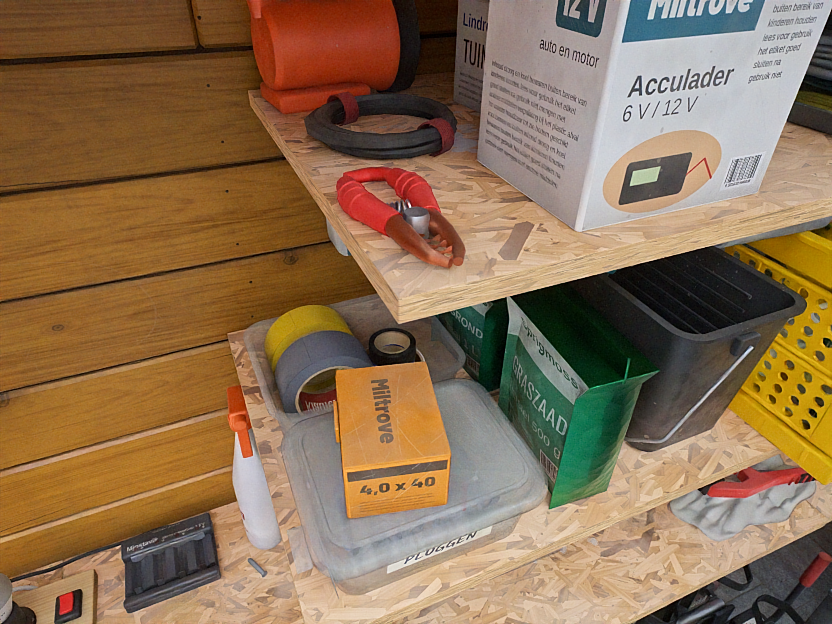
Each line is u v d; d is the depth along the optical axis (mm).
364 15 556
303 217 765
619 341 510
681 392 565
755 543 946
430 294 317
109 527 924
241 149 683
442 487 465
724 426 672
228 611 842
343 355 598
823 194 430
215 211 712
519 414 604
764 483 976
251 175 705
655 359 556
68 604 811
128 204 666
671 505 989
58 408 773
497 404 695
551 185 387
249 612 841
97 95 595
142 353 779
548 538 549
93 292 707
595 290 613
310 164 464
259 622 829
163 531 909
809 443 616
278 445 637
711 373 565
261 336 795
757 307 601
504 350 661
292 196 742
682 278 682
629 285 756
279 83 555
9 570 889
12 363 714
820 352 631
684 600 1416
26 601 830
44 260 662
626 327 583
